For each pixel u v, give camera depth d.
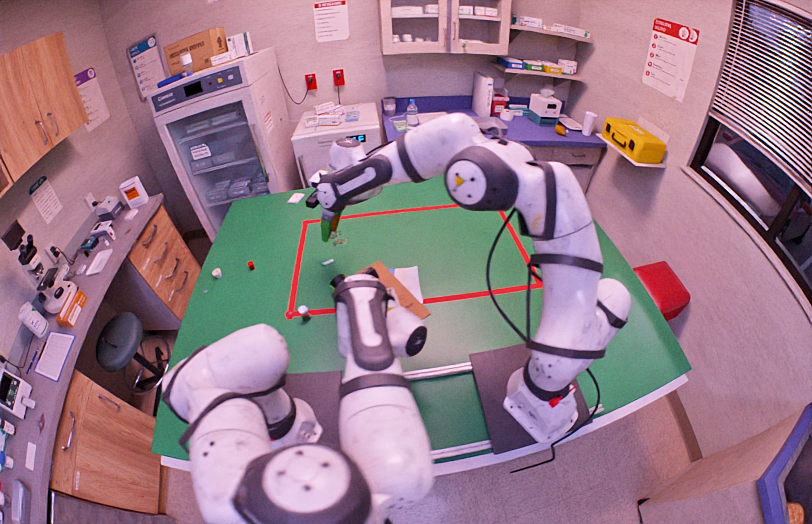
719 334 0.939
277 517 0.149
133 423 0.890
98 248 1.063
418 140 0.528
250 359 0.409
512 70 1.630
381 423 0.307
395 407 0.336
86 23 0.770
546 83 1.906
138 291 1.293
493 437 0.634
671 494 0.699
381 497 0.239
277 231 1.256
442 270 1.069
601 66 1.538
